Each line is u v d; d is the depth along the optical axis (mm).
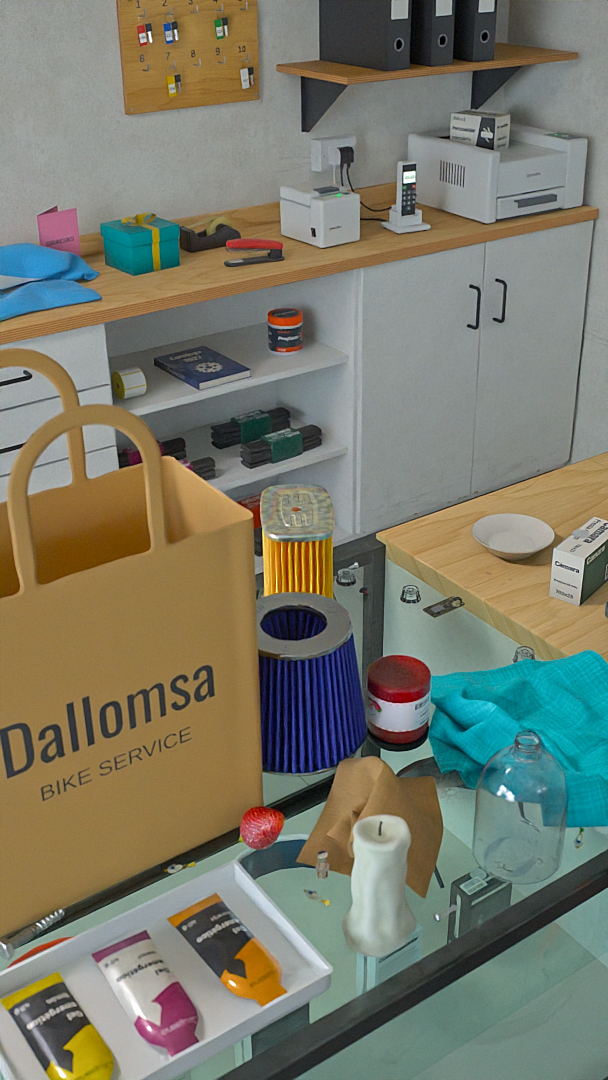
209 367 2947
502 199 3137
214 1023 918
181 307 3141
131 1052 896
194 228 3075
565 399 3574
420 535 1613
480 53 3040
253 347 3130
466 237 3076
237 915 1016
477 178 3126
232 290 2729
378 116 3289
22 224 2827
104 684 956
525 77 3424
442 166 3228
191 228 3070
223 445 3181
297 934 970
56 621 905
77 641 924
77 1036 894
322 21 3046
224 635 1010
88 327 2570
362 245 2992
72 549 1063
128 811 1027
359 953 978
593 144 3287
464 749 1172
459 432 3365
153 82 2859
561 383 3535
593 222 3368
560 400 3563
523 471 3593
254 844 1074
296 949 980
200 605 982
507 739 1179
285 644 1107
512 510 1674
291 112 3127
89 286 2710
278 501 1377
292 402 3373
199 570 966
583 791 1091
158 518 922
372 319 3019
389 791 1069
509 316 3298
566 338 3470
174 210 3044
